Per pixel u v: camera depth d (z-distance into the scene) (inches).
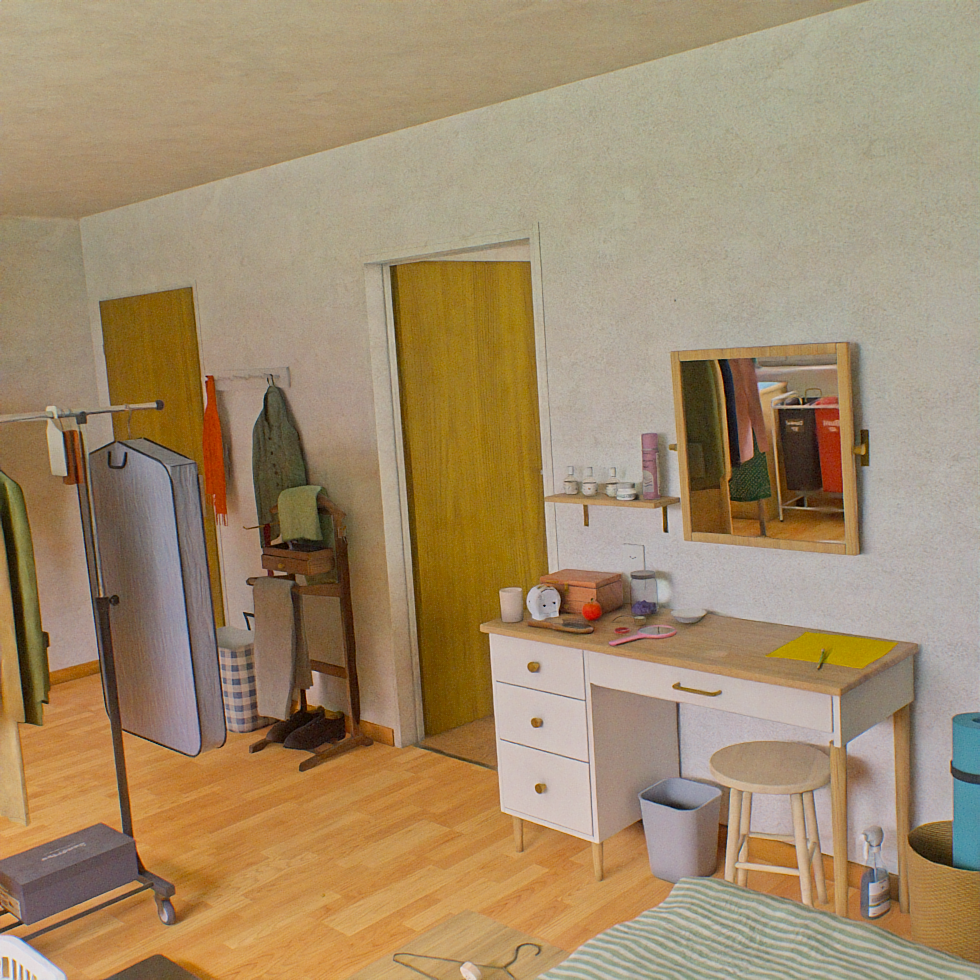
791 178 119.37
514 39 116.66
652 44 122.26
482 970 81.43
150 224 210.31
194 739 126.15
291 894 132.74
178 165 176.57
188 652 124.09
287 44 113.03
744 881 125.51
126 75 120.85
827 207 117.02
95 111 136.52
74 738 194.87
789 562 126.00
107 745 190.09
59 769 180.01
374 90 135.10
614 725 129.73
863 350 116.47
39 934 117.60
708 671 113.30
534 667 129.97
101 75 120.19
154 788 169.18
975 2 104.18
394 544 176.23
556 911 124.72
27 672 113.86
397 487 176.17
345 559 175.39
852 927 69.68
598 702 127.31
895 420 115.13
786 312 121.96
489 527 189.44
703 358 126.19
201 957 119.92
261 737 189.03
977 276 107.48
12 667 110.50
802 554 124.72
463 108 148.46
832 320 118.39
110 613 135.87
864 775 123.21
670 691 118.05
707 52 124.22
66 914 131.44
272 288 186.46
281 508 181.92
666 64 128.07
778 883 127.75
